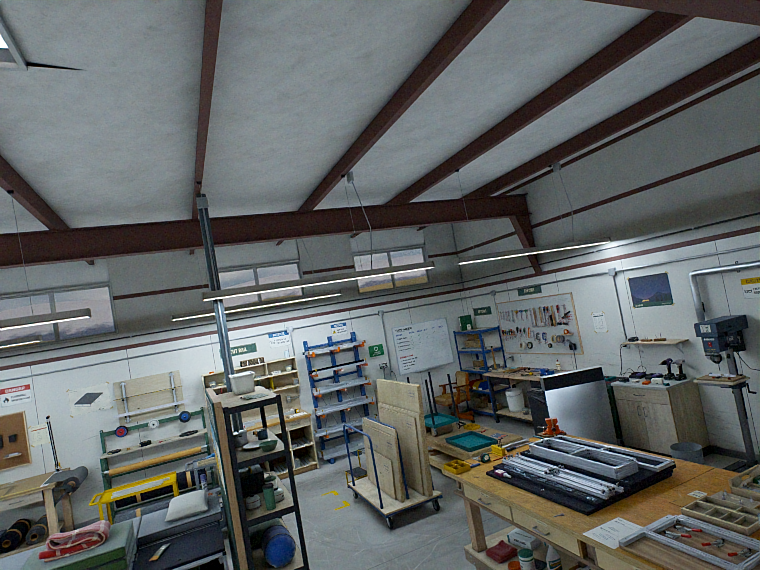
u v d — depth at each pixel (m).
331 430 8.029
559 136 5.522
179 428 7.460
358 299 8.810
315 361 8.433
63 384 6.928
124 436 7.156
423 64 3.318
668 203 5.614
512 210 7.645
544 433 4.413
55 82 2.756
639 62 3.916
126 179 4.451
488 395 9.571
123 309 7.345
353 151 4.699
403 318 9.209
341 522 5.477
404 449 5.676
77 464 6.885
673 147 5.465
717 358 4.889
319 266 8.665
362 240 9.065
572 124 5.135
